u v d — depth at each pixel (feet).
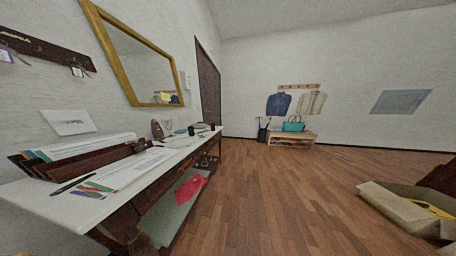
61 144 0.904
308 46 4.906
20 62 0.776
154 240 1.422
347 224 1.964
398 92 4.846
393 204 1.961
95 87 1.170
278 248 1.611
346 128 5.981
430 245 1.665
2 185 0.720
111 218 0.637
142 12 1.591
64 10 0.937
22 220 0.835
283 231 1.840
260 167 3.916
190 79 3.071
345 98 5.409
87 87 1.111
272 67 5.576
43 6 0.842
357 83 5.055
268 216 2.099
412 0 3.546
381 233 1.823
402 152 5.508
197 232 1.812
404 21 3.991
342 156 4.946
